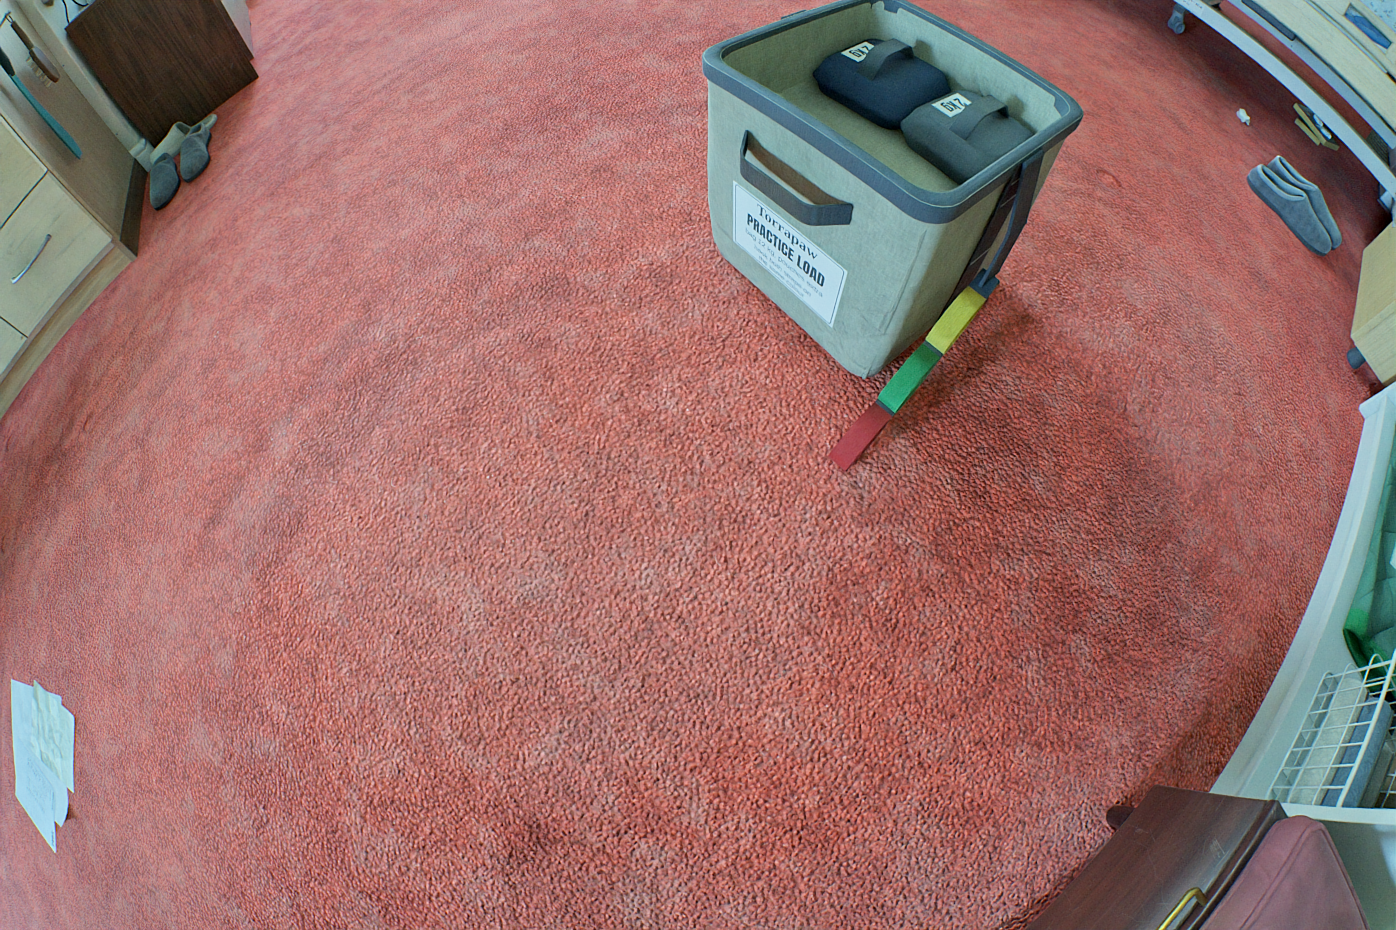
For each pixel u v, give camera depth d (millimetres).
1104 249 756
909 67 551
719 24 1023
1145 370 667
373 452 653
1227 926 184
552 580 586
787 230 565
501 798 492
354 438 662
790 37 526
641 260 754
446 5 1174
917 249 445
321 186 880
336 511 622
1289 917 155
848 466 596
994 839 454
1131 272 738
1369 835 176
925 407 654
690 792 496
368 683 538
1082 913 319
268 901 411
